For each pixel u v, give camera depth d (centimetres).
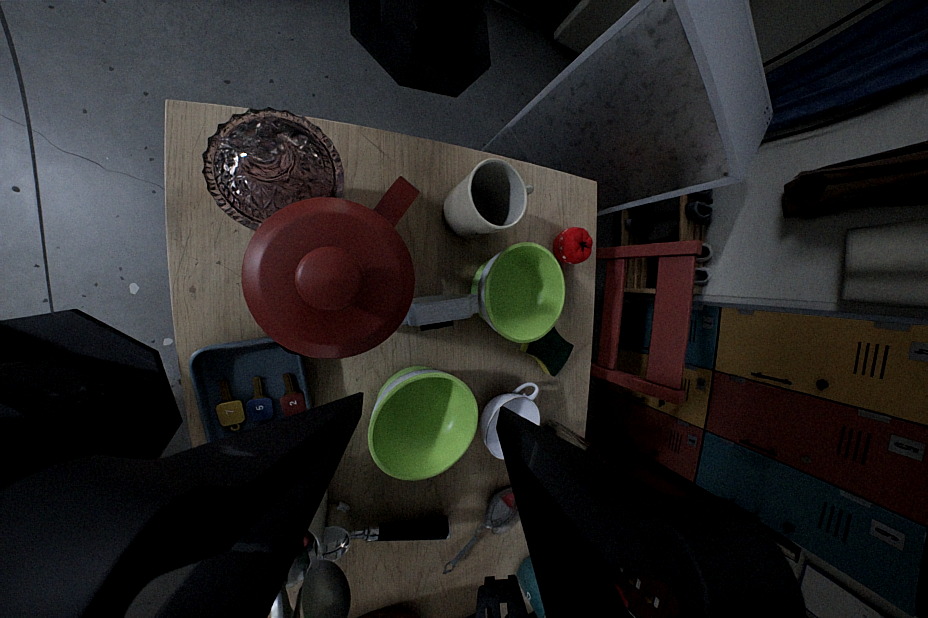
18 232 58.6
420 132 103.8
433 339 36.2
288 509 5.7
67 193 62.0
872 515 61.2
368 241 14.1
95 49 60.9
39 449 15.2
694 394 110.3
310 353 13.8
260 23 76.8
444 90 32.6
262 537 5.1
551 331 41.6
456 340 37.7
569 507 5.4
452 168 35.0
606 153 73.5
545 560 5.8
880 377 59.8
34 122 57.8
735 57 49.1
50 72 58.0
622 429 145.7
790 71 84.6
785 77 86.7
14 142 56.8
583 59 59.4
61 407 16.7
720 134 49.9
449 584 41.5
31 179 58.6
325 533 29.8
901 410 57.1
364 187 30.7
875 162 65.3
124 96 64.8
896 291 68.0
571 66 62.7
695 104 49.6
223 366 25.9
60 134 60.0
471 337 38.6
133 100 65.9
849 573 64.7
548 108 76.3
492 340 40.2
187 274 24.3
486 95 114.4
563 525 6.5
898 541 58.4
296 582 21.4
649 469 134.7
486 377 40.4
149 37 65.3
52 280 62.3
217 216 24.9
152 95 67.7
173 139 22.6
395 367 34.3
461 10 25.2
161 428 23.5
